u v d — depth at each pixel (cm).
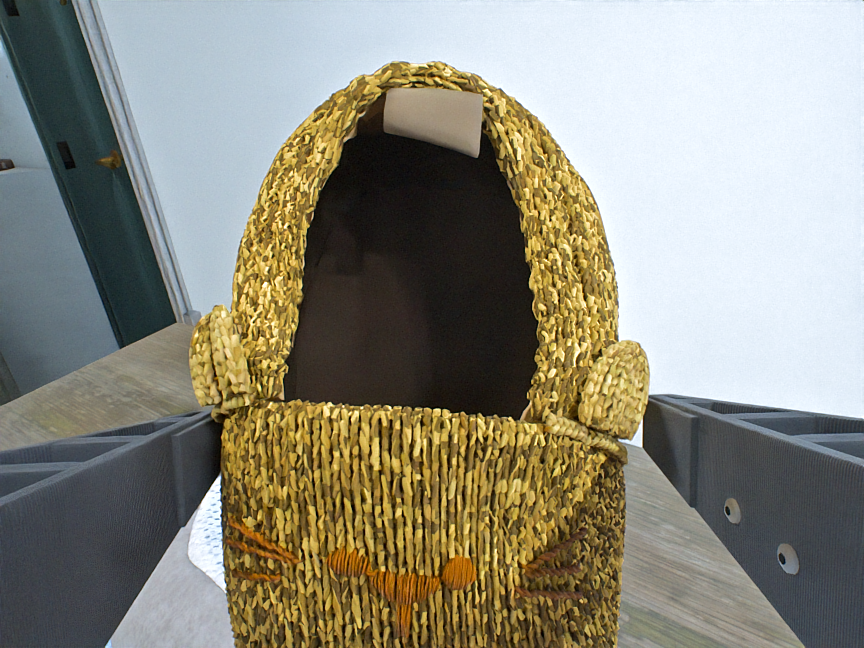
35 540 5.5
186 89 67.8
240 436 8.5
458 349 12.7
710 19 37.0
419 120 9.2
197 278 83.6
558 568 8.3
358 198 14.0
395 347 12.7
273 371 8.2
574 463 8.4
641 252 45.7
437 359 12.6
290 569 8.2
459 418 7.4
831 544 5.9
